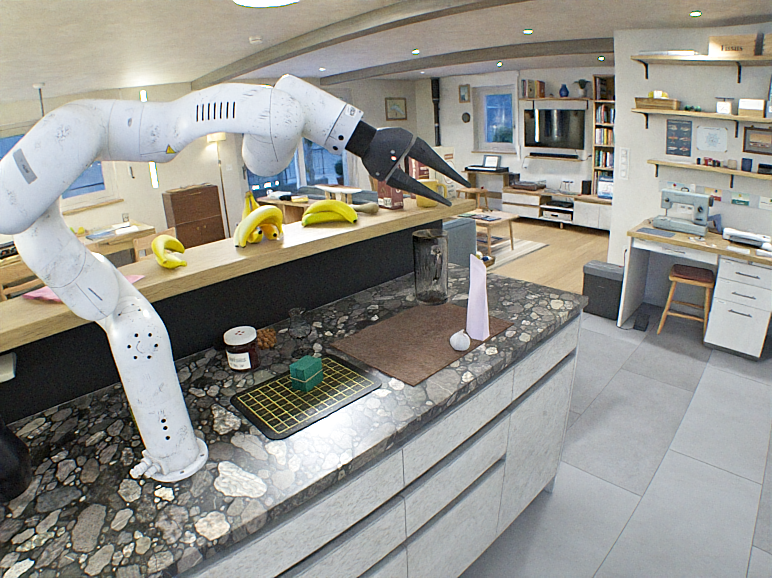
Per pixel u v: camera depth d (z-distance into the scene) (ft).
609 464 6.096
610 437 6.663
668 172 10.108
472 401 3.492
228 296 4.076
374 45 13.138
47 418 2.978
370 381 3.381
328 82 20.313
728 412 6.706
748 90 7.941
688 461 5.827
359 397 3.187
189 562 1.936
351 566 2.921
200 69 14.096
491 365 3.498
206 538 2.028
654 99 9.083
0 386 2.800
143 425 2.327
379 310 4.669
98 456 2.598
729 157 8.786
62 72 9.875
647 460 6.029
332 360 3.717
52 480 2.349
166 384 2.320
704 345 8.972
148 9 6.624
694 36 8.416
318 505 2.545
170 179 17.115
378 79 23.151
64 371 3.153
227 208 19.174
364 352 3.806
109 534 2.000
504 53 13.527
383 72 17.646
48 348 3.034
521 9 8.690
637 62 9.734
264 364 3.722
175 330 3.781
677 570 4.181
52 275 1.844
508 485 4.487
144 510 2.185
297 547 2.502
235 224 19.592
